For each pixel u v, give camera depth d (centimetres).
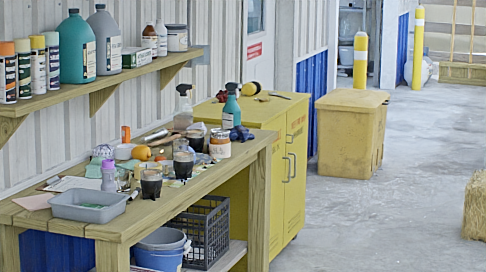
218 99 519.0
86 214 311.7
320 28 754.5
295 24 675.0
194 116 480.3
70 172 376.1
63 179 364.0
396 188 679.8
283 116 504.6
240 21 566.8
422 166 743.6
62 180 362.6
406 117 936.2
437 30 1155.5
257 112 493.0
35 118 358.9
